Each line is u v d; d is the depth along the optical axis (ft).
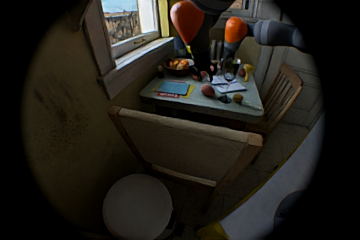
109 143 2.196
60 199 1.315
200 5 0.895
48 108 1.124
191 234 2.525
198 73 2.039
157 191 1.662
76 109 1.476
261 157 3.896
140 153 1.819
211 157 1.190
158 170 2.289
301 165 1.143
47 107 1.111
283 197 0.946
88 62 1.493
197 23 1.294
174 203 3.133
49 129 1.164
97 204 2.022
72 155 1.496
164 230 1.460
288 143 4.148
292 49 3.247
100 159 2.026
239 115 2.005
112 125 2.202
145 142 1.464
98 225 2.054
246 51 3.910
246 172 3.588
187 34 1.421
